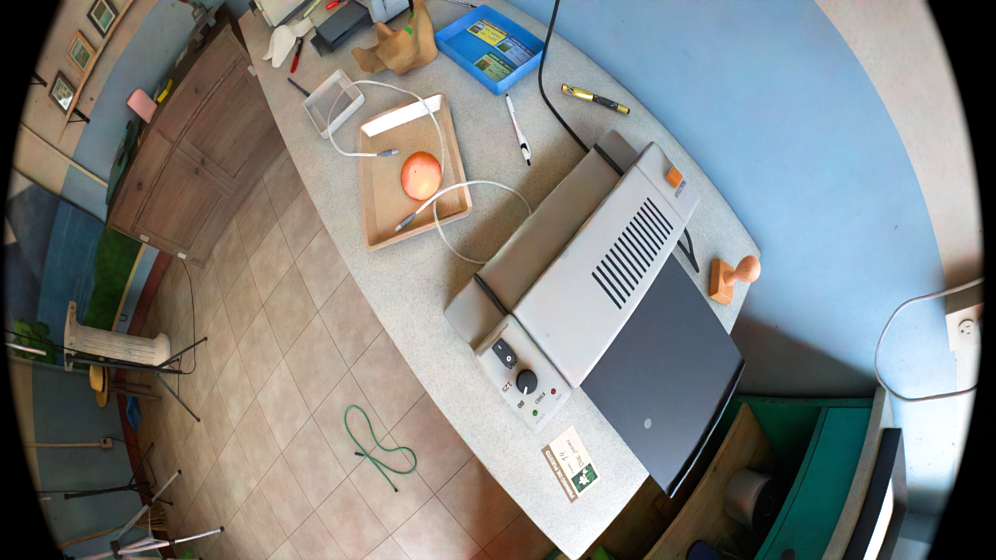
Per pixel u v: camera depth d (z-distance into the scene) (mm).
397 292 396
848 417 235
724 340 326
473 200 423
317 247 1235
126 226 618
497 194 424
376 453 1034
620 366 328
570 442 346
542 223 366
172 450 975
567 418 354
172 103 614
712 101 333
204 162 924
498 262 357
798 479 290
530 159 436
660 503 817
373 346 1130
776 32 177
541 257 357
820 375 337
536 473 339
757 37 206
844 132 153
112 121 468
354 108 466
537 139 444
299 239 1249
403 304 392
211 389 1082
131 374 1079
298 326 1154
